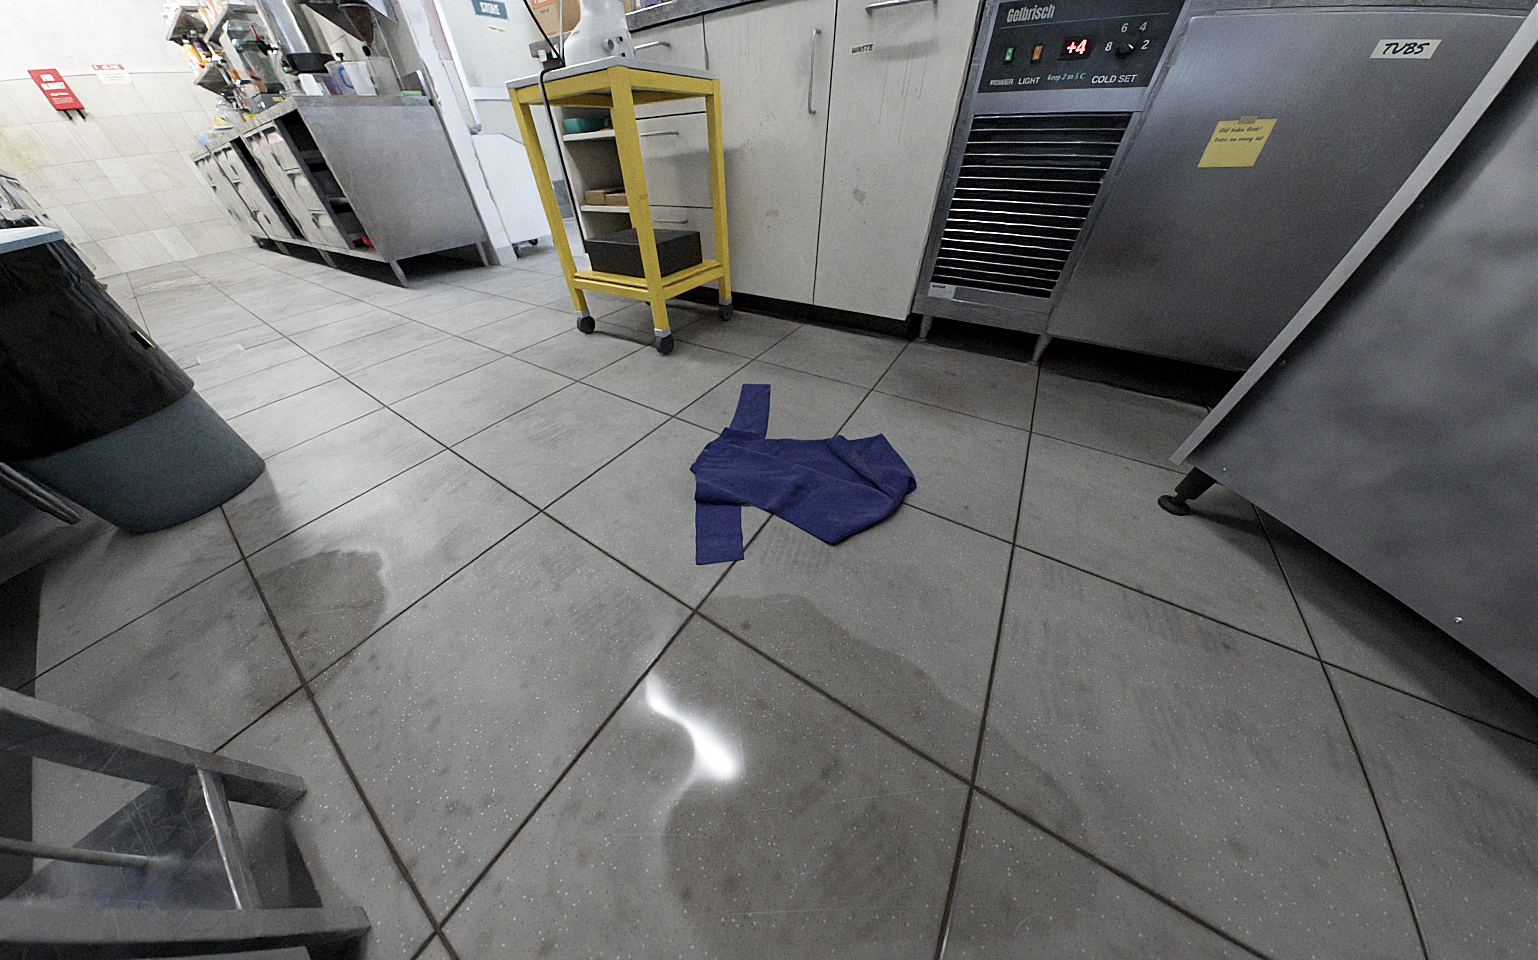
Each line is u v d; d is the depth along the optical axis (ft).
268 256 11.023
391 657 1.751
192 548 2.285
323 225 7.271
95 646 1.787
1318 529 1.642
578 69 2.819
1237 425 1.880
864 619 1.839
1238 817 1.221
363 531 2.365
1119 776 1.334
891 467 2.596
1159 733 1.426
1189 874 1.129
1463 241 1.170
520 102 3.277
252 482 2.763
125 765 0.929
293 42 5.982
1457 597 1.283
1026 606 1.856
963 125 2.990
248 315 6.224
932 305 3.895
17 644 1.785
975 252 3.451
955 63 2.735
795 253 4.252
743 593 1.967
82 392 1.926
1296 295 2.435
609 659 1.729
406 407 3.547
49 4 8.249
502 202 7.799
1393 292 1.344
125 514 2.269
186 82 10.630
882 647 1.734
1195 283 2.685
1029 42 2.546
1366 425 1.465
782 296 4.648
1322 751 1.338
